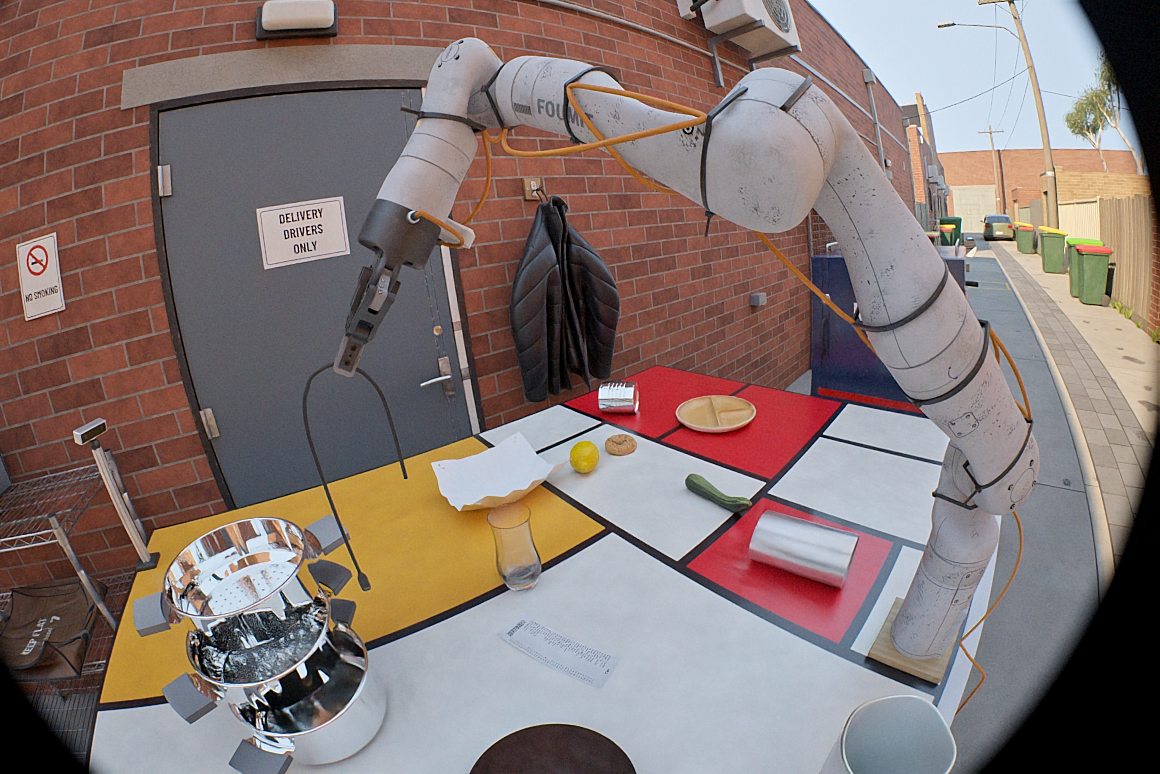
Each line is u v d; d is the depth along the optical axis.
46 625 0.501
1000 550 0.952
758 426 1.067
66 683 0.609
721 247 2.530
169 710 0.307
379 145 1.376
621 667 0.455
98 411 0.891
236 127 1.092
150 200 0.959
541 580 0.658
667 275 2.245
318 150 1.260
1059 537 0.770
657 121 0.255
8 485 0.599
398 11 1.329
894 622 0.348
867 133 4.917
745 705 0.346
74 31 0.652
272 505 0.947
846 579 0.488
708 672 0.414
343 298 1.363
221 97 1.039
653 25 2.090
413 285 1.499
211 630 0.296
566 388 1.801
